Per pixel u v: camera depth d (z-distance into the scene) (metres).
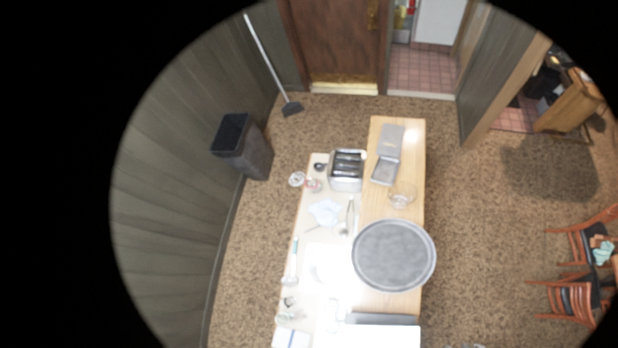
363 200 1.079
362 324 0.769
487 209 2.483
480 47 2.161
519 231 2.398
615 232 2.390
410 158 1.160
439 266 2.270
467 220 2.438
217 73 1.808
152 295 1.374
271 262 2.269
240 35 1.951
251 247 2.319
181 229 1.684
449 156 2.713
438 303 2.147
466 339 2.028
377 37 2.274
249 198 2.508
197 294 1.882
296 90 3.043
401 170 1.136
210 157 1.942
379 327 0.674
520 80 1.648
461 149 2.750
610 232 2.390
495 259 2.294
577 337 1.983
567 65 2.289
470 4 2.406
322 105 2.976
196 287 1.871
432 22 2.927
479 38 2.156
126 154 1.114
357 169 1.477
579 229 1.948
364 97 3.029
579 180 2.629
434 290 2.190
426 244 0.973
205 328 1.958
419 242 0.975
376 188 1.101
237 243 2.331
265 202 2.493
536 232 2.394
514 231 2.398
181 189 1.648
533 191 2.566
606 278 2.154
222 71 1.866
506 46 1.646
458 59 3.117
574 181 2.622
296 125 2.859
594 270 2.189
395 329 0.672
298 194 2.528
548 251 2.320
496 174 2.636
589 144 2.632
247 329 2.039
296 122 2.876
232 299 2.134
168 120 1.415
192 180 1.758
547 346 1.975
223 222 2.237
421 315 2.109
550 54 2.442
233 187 2.353
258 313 2.095
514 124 2.910
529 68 1.515
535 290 2.180
